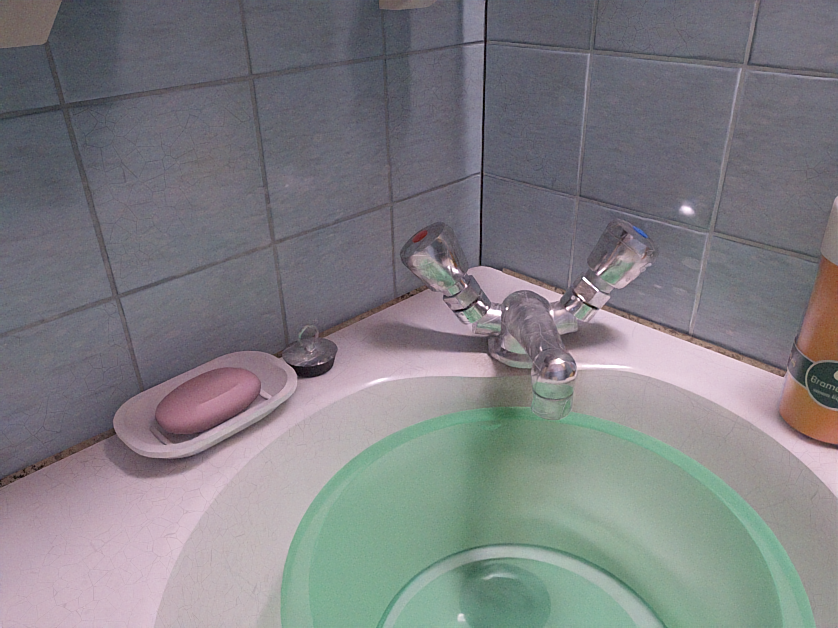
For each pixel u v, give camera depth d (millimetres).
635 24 454
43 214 353
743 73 417
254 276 461
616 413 492
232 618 384
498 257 622
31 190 345
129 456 402
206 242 426
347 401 461
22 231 348
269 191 447
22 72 325
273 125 433
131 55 357
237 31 395
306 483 448
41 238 356
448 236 451
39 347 374
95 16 339
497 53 542
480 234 643
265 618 410
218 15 384
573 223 549
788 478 402
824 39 380
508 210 593
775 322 458
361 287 539
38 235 354
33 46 325
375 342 514
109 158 367
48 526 354
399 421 488
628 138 487
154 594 317
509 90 547
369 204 515
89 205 369
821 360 380
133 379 421
